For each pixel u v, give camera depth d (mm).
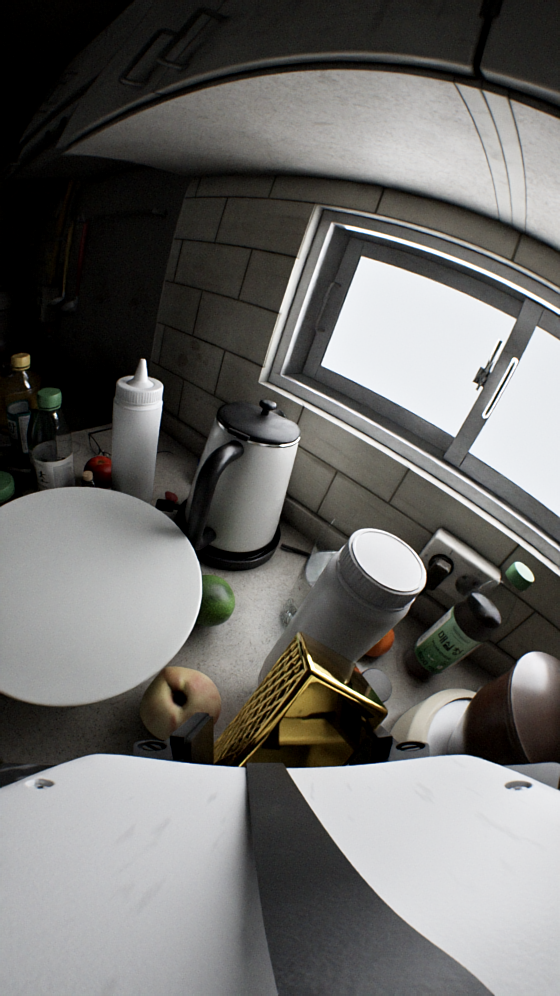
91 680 244
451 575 436
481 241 275
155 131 225
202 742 105
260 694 136
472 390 448
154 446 471
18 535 330
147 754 77
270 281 479
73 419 789
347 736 95
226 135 241
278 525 591
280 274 463
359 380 562
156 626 307
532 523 409
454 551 422
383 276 458
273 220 425
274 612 471
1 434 655
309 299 493
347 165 272
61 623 274
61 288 914
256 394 585
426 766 52
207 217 489
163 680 290
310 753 94
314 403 552
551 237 193
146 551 376
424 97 72
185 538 407
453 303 411
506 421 402
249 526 475
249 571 519
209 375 638
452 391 470
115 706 306
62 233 760
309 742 95
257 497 449
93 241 717
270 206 415
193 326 615
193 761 91
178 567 372
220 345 593
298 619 263
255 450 409
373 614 204
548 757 157
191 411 708
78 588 309
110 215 576
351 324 528
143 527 403
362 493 528
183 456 720
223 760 111
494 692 245
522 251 248
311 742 95
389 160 219
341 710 97
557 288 245
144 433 437
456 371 453
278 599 491
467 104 55
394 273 445
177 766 59
